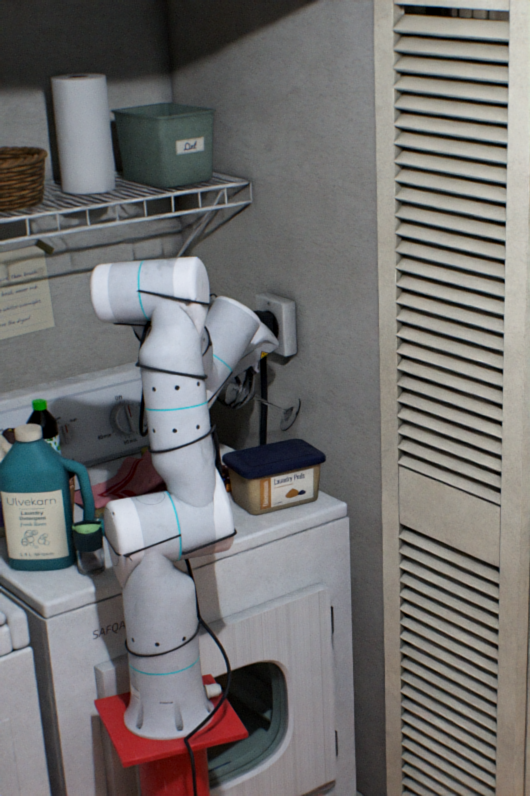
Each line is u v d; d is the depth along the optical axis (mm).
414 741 2908
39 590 2541
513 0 2163
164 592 2360
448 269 2457
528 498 2462
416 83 2385
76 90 2853
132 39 3113
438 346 2509
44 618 2511
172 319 2292
